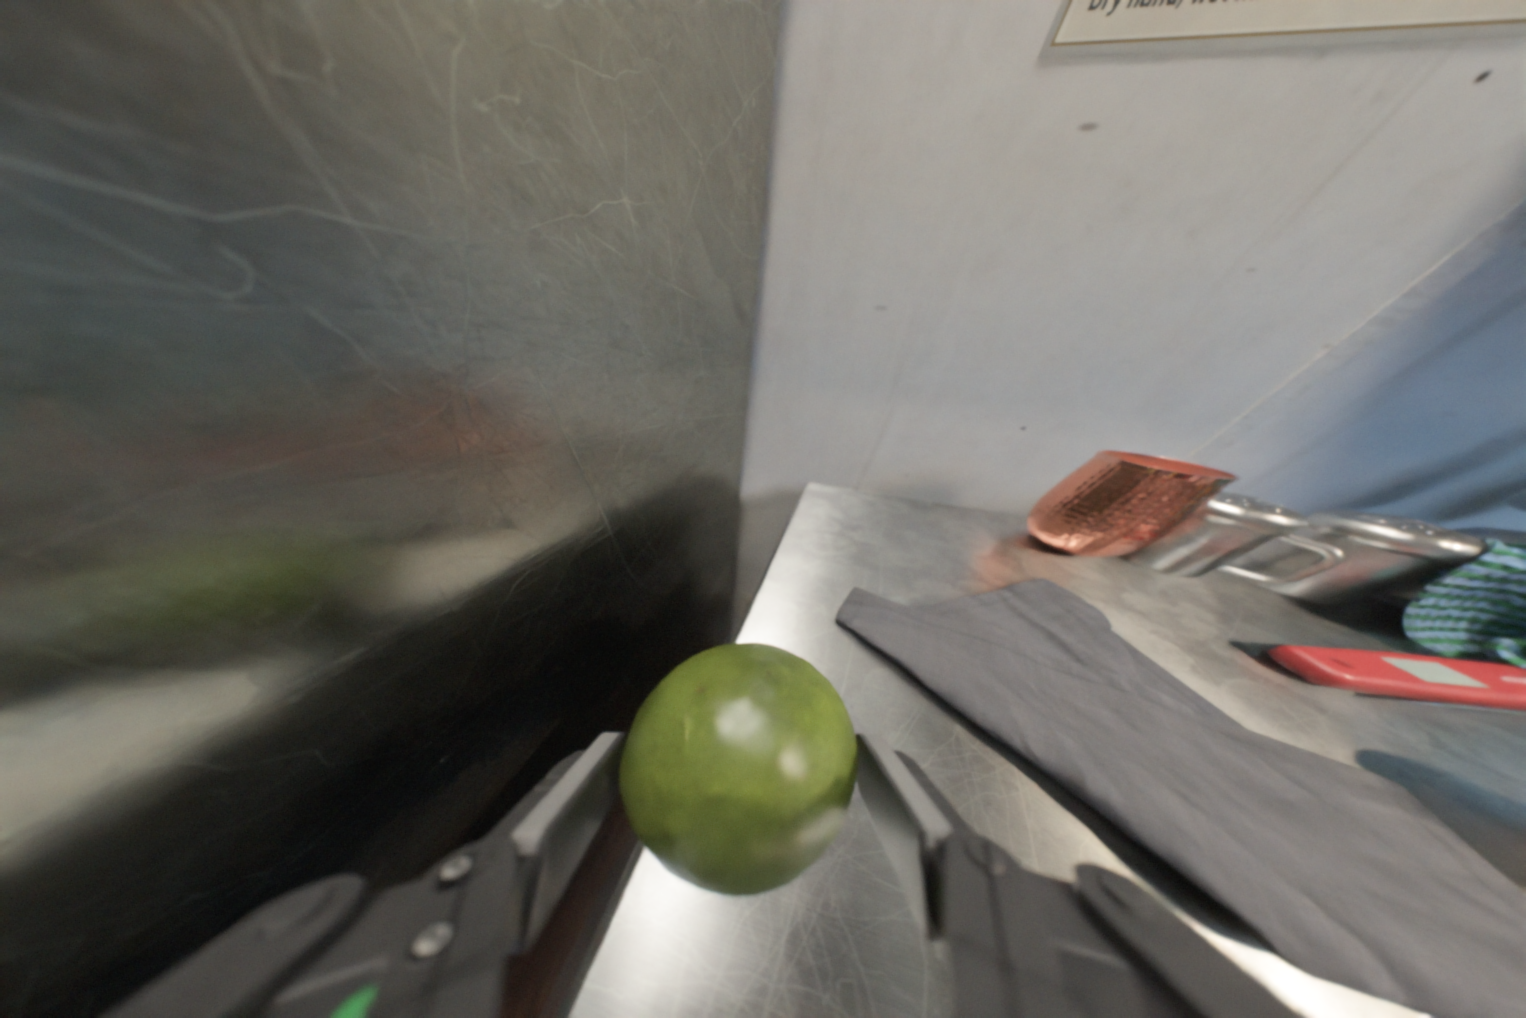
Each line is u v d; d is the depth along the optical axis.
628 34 0.096
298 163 0.052
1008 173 0.209
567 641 0.160
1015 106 0.192
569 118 0.088
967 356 0.284
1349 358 0.229
